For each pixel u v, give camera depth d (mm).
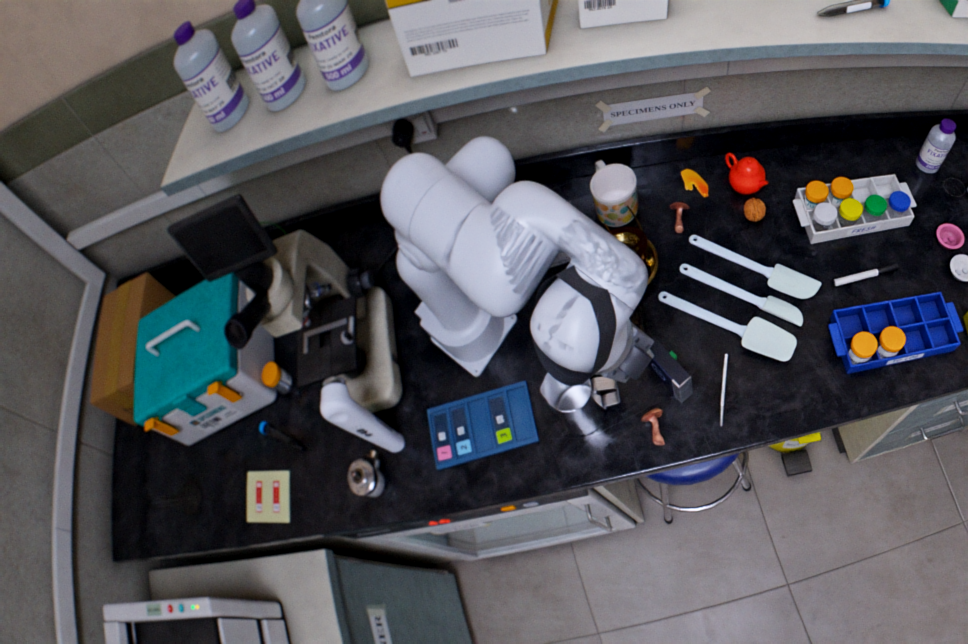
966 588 1719
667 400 870
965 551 1778
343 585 583
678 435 852
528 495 712
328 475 554
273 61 330
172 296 425
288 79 368
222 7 276
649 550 1442
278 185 550
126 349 287
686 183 1054
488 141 497
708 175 1084
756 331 965
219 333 417
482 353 752
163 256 408
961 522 1820
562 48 581
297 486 512
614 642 1274
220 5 271
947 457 1910
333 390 470
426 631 827
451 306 647
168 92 267
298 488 512
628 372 556
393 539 717
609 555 1388
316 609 499
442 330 692
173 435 351
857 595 1599
